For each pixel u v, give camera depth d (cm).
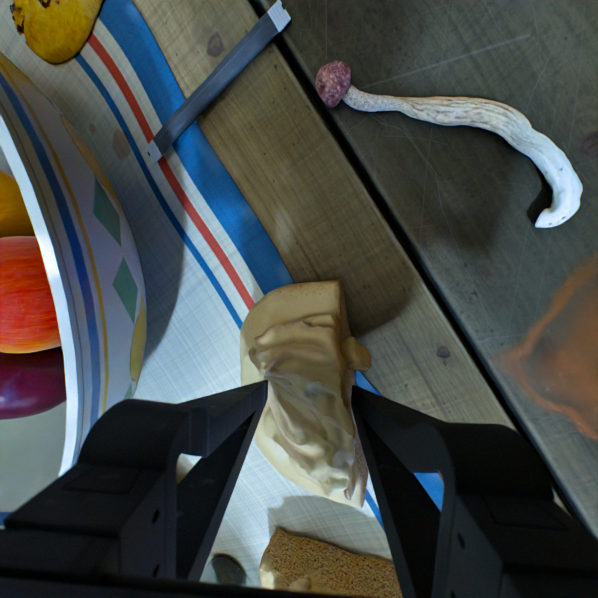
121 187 17.5
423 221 12.7
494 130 10.7
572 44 10.0
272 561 17.0
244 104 14.1
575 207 10.0
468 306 12.8
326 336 9.9
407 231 13.0
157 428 5.4
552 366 12.2
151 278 18.3
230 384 18.1
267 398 12.6
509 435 5.5
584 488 12.8
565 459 12.8
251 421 10.3
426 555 6.7
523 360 12.5
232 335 17.2
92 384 9.8
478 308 12.7
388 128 12.3
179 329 18.5
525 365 12.6
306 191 14.0
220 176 15.2
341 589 15.6
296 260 15.0
